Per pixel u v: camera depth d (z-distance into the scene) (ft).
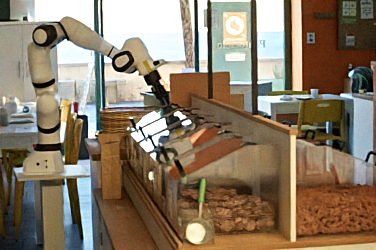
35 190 18.482
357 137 20.832
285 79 33.440
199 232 7.787
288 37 33.309
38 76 13.457
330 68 32.371
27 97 30.631
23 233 19.753
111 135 11.917
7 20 30.310
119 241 9.220
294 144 7.611
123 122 12.755
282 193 7.919
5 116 19.544
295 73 33.000
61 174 13.466
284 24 33.236
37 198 18.505
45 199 13.639
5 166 25.051
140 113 12.789
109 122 12.751
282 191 7.917
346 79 32.217
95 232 13.426
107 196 11.591
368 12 32.381
